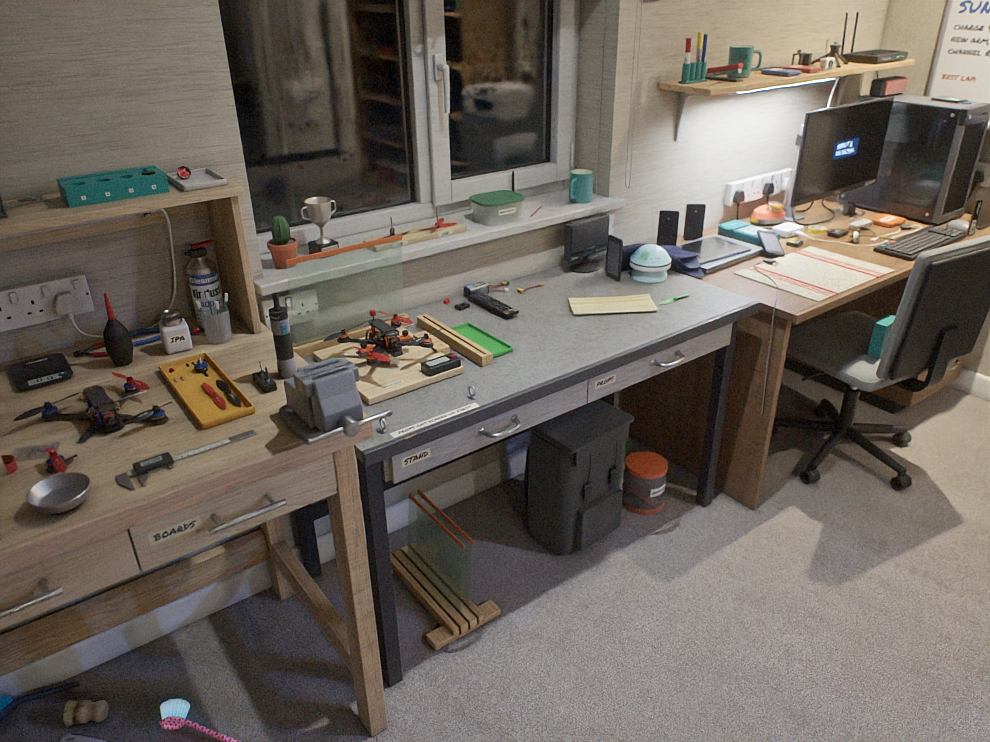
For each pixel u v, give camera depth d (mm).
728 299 2256
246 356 1656
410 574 2297
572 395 1934
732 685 1957
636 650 2061
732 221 2860
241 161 1790
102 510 1188
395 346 1843
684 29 2471
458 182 2359
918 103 2829
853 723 1854
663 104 2541
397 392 1768
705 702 1913
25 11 1447
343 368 1329
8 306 1590
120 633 2049
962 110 2716
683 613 2176
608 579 2301
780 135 2982
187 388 1524
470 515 2579
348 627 1725
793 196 2685
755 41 2694
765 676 1980
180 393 1482
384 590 1820
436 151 2268
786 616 2161
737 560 2366
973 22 2851
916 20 3016
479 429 1778
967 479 2717
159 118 1653
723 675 1985
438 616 2142
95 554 1223
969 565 2332
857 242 2757
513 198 2301
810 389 3305
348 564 1586
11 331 1635
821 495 2648
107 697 1952
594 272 2471
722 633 2109
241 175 1802
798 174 2647
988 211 3004
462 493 2642
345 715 1895
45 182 1571
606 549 2419
